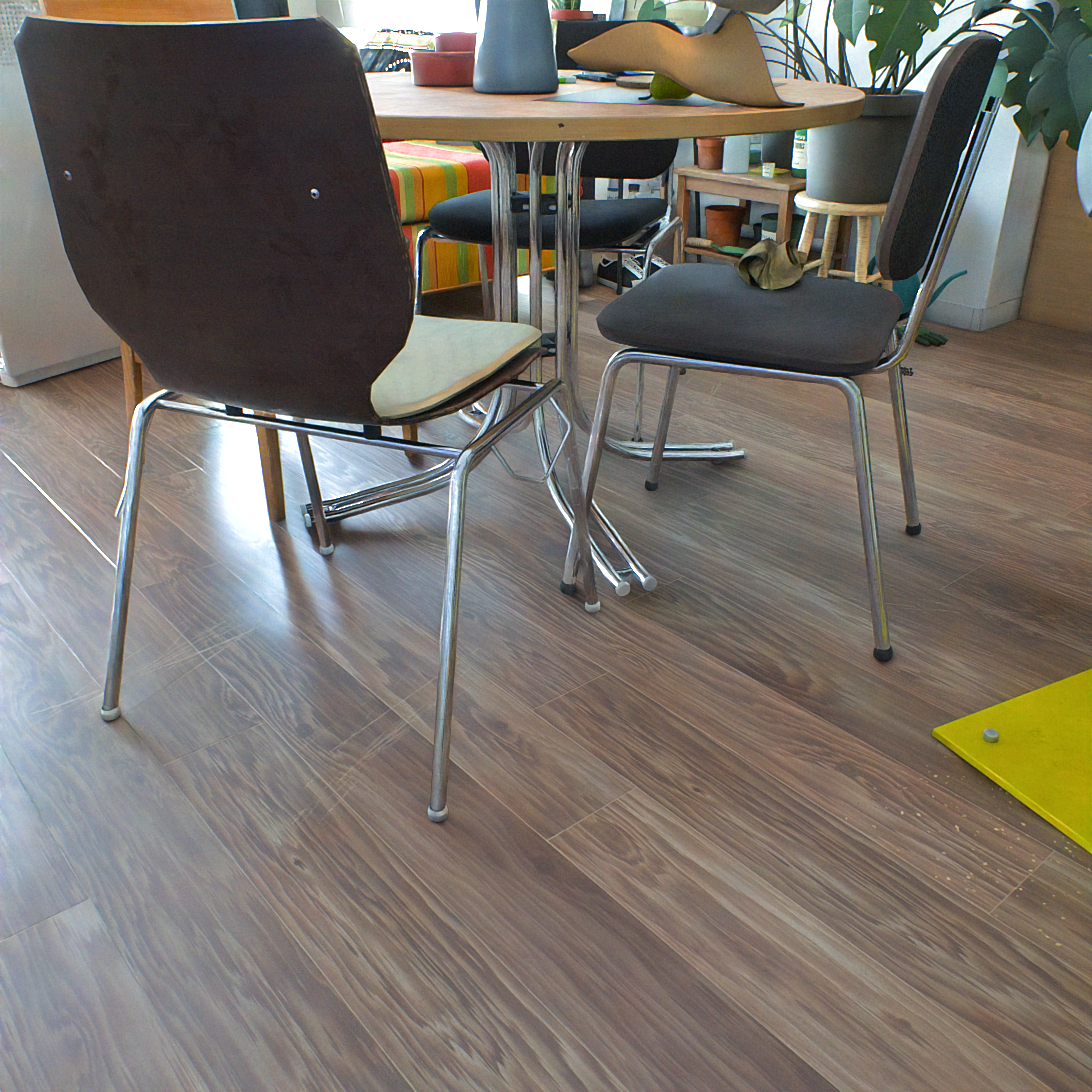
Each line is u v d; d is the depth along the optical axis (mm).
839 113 1455
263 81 924
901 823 1220
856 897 1118
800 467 2163
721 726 1384
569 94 1569
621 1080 927
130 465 1324
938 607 1659
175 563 1788
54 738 1360
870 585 1488
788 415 2439
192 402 2517
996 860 1167
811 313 1510
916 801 1253
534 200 1731
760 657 1531
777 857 1171
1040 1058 947
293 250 1015
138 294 1130
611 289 3528
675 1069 937
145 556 1811
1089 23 2051
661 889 1128
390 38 4077
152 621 1619
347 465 2171
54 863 1162
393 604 1666
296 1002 1000
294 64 908
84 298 2664
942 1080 927
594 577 1609
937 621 1621
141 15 1920
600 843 1190
